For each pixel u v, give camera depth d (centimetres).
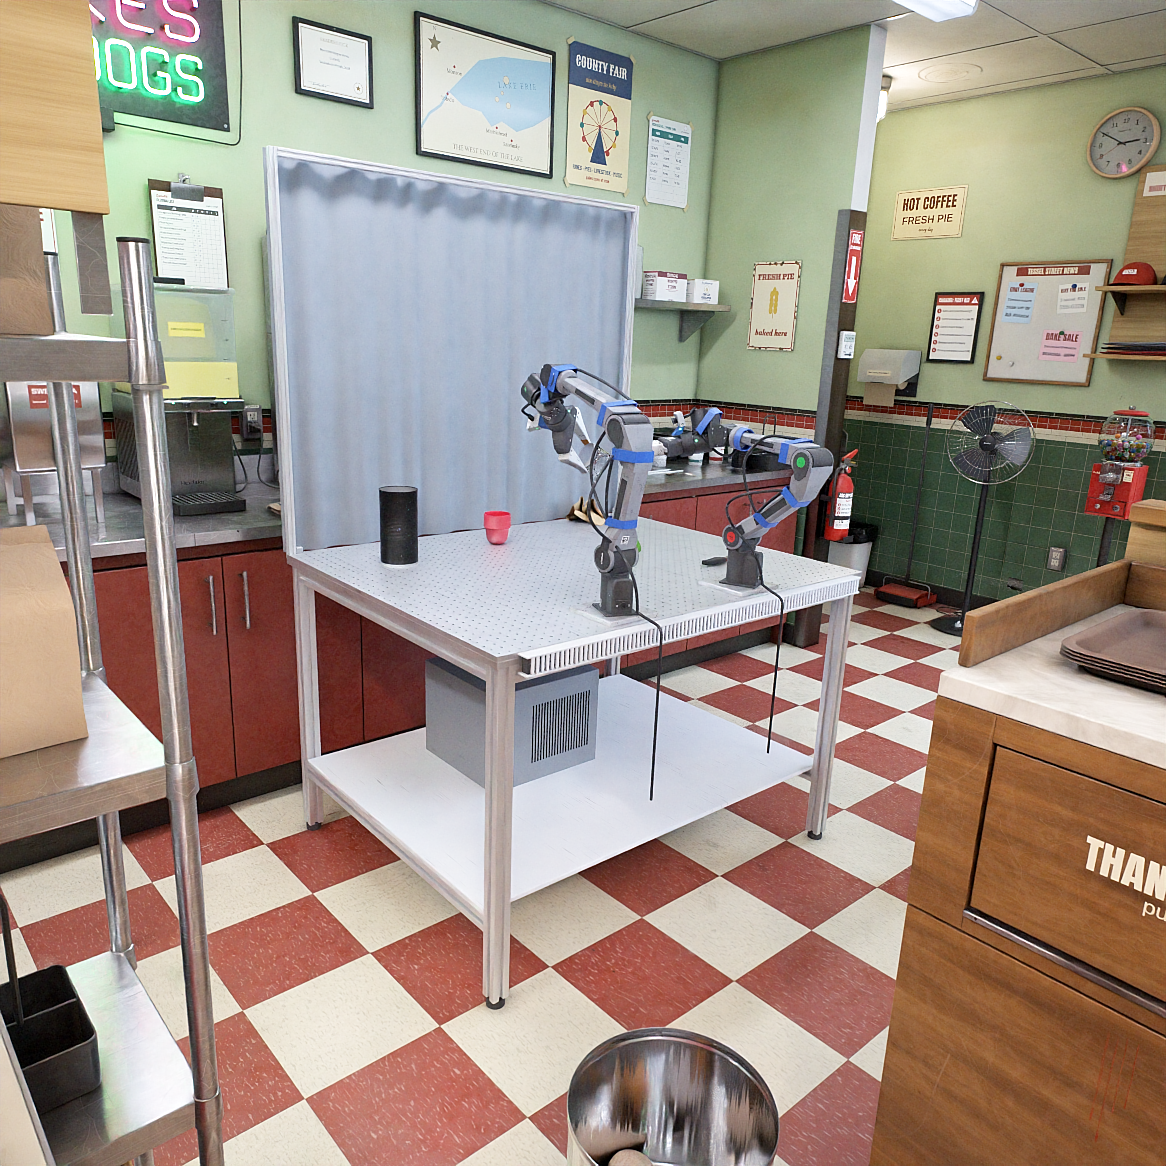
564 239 288.1
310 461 249.9
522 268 279.6
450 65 344.6
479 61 352.0
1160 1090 99.8
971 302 496.0
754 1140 151.5
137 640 246.0
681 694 384.4
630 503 196.2
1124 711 101.8
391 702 304.6
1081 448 466.4
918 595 523.9
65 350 76.1
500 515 274.1
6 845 243.5
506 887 195.1
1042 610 124.6
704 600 221.4
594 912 237.2
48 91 71.4
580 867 215.5
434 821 232.9
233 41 295.6
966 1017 116.2
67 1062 98.2
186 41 286.4
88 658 111.8
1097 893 102.0
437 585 225.3
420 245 257.8
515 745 248.7
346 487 259.4
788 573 250.4
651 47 406.3
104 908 231.6
